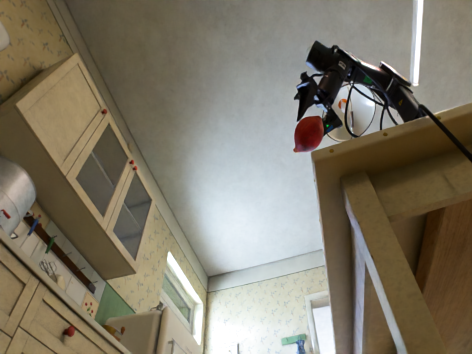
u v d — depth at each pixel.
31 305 0.857
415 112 0.680
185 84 2.531
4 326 0.753
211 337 3.475
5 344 0.742
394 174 0.525
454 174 0.476
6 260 0.807
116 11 2.168
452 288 0.670
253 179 3.148
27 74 1.621
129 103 2.615
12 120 1.239
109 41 2.295
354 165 0.529
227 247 3.781
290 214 3.462
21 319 0.813
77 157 1.560
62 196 1.507
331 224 0.617
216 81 2.523
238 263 3.980
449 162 0.498
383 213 0.456
